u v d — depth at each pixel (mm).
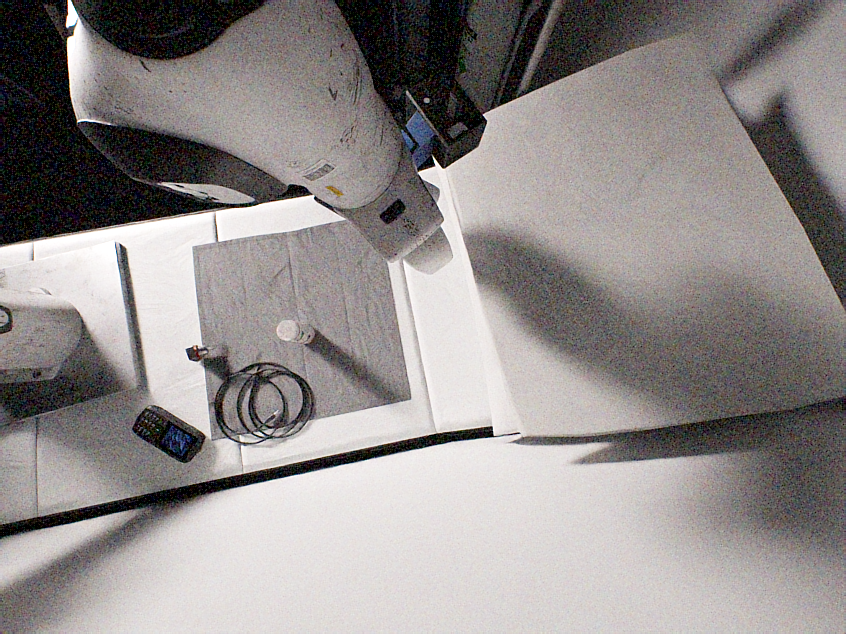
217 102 108
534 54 473
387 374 546
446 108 241
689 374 315
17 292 493
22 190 1377
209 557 317
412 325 559
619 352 337
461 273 547
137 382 525
